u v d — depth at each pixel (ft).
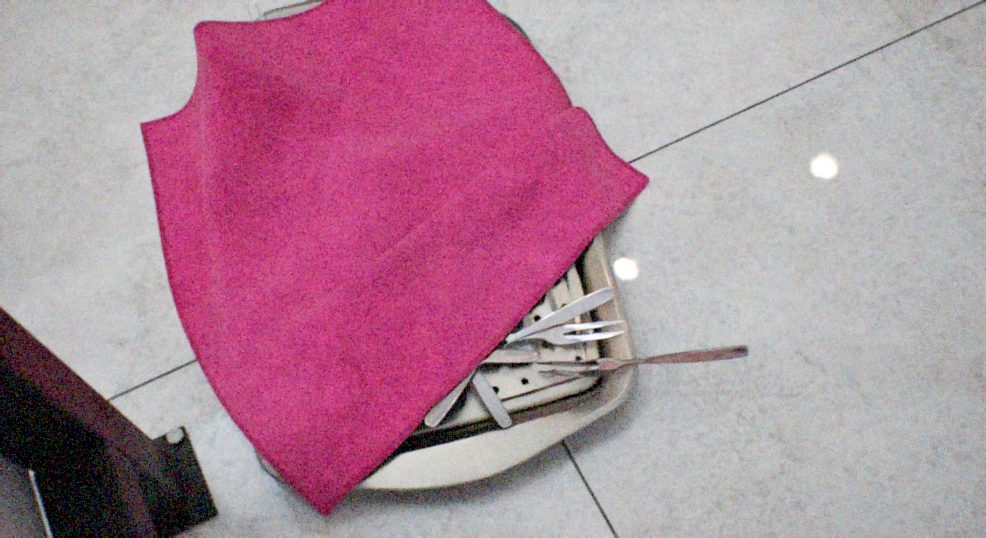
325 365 2.062
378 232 2.245
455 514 2.080
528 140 2.361
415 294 2.178
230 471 2.115
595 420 2.096
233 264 2.249
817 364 2.255
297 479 2.010
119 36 2.671
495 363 2.207
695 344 2.273
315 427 2.006
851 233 2.419
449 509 2.085
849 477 2.132
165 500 1.981
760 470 2.136
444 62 2.543
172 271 2.332
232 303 2.192
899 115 2.590
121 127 2.531
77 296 2.304
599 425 2.177
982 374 2.250
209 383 2.177
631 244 2.394
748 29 2.720
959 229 2.430
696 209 2.444
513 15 2.729
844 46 2.697
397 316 2.147
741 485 2.120
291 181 2.341
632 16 2.735
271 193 2.328
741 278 2.355
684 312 2.311
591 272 2.284
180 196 2.429
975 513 2.100
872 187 2.483
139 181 2.455
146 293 2.310
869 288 2.349
